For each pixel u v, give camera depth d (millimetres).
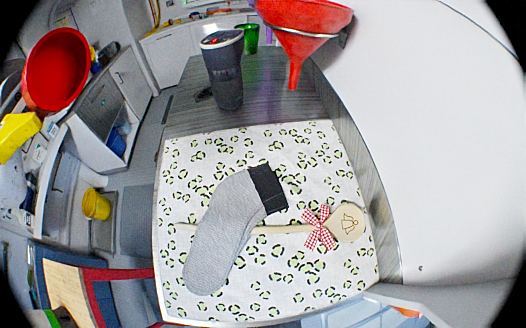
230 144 301
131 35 958
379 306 764
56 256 302
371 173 224
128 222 1096
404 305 86
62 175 679
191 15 1259
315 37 170
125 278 321
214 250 210
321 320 786
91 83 682
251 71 417
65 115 543
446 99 72
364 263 202
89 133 767
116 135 1148
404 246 146
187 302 177
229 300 184
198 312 170
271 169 271
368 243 217
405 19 73
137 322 661
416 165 133
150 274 466
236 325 164
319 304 178
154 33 1148
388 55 131
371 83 184
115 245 986
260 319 170
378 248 202
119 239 1019
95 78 714
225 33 222
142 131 1558
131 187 1246
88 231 925
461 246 53
